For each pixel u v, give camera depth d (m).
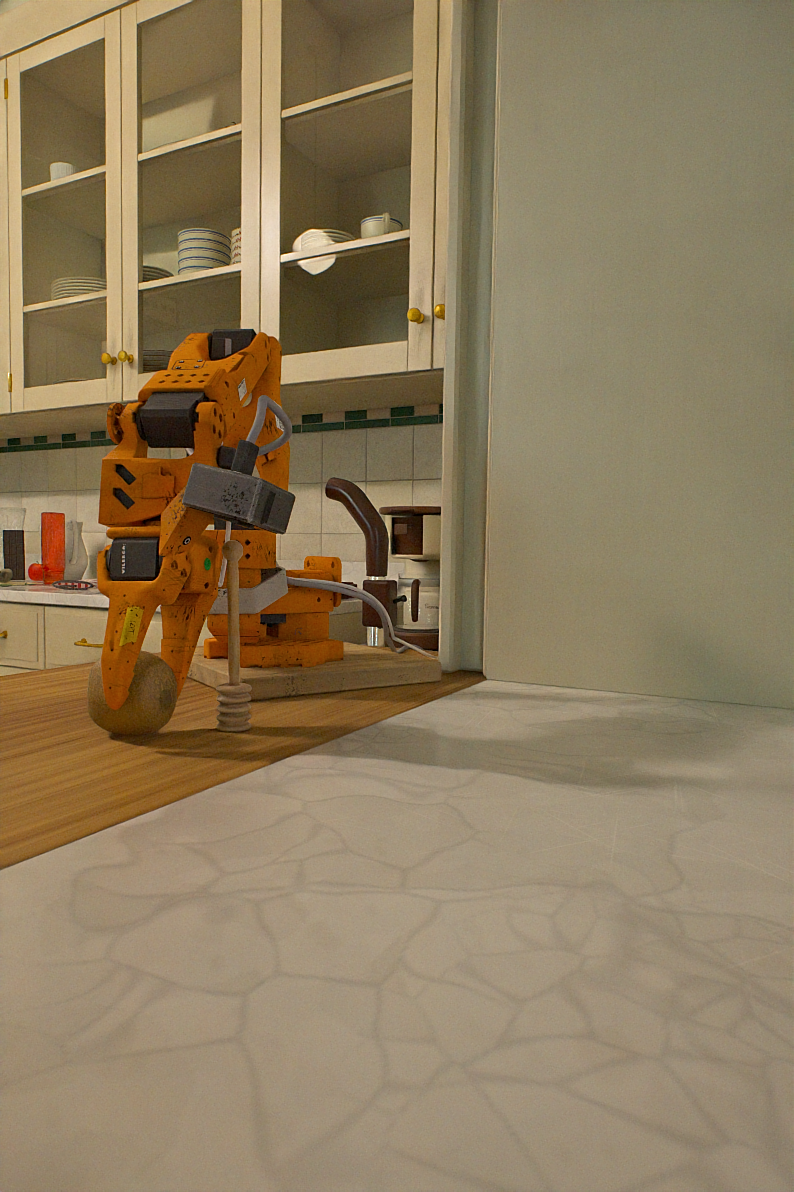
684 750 0.410
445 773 0.361
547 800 0.324
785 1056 0.161
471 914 0.221
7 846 0.273
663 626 0.558
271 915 0.219
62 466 2.806
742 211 0.522
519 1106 0.145
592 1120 0.142
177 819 0.295
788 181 0.509
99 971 0.189
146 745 0.414
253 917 0.218
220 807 0.309
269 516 0.402
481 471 0.654
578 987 0.185
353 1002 0.178
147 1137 0.136
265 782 0.343
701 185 0.534
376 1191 0.125
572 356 0.580
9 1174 0.128
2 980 0.184
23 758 0.386
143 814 0.308
